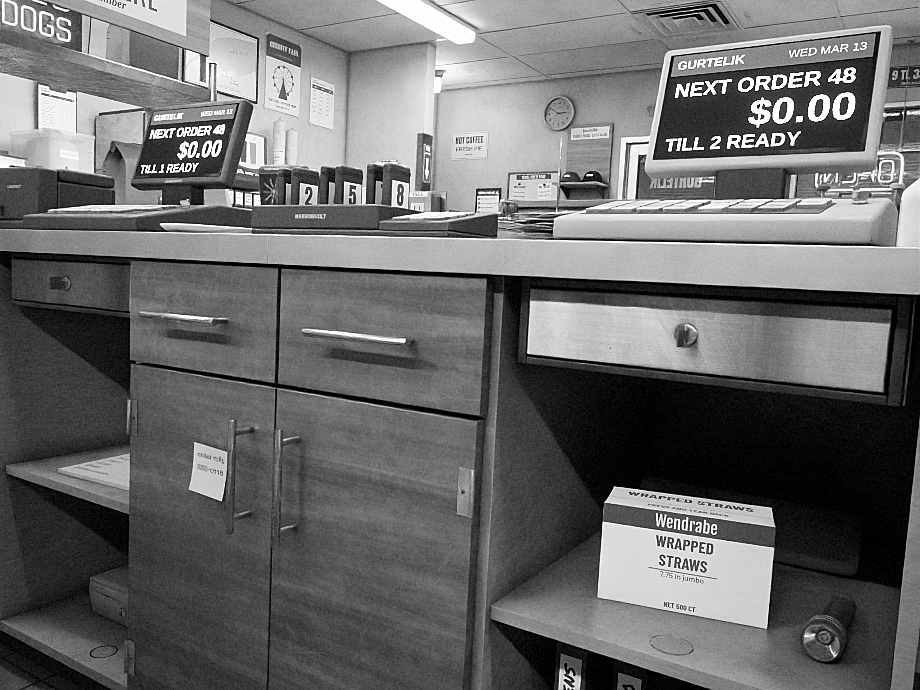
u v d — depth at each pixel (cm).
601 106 667.5
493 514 94.9
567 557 114.7
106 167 233.0
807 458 132.3
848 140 93.2
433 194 160.9
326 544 106.2
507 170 719.5
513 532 100.2
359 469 102.4
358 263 99.5
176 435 122.1
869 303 72.7
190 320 112.3
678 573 96.6
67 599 170.0
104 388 173.7
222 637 118.8
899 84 548.6
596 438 122.9
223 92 531.8
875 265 68.3
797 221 75.9
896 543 125.8
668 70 108.6
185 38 229.7
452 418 94.1
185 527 122.1
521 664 106.2
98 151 453.7
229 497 109.9
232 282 113.5
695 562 95.8
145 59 230.7
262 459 112.1
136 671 131.0
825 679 82.2
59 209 150.5
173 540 123.9
